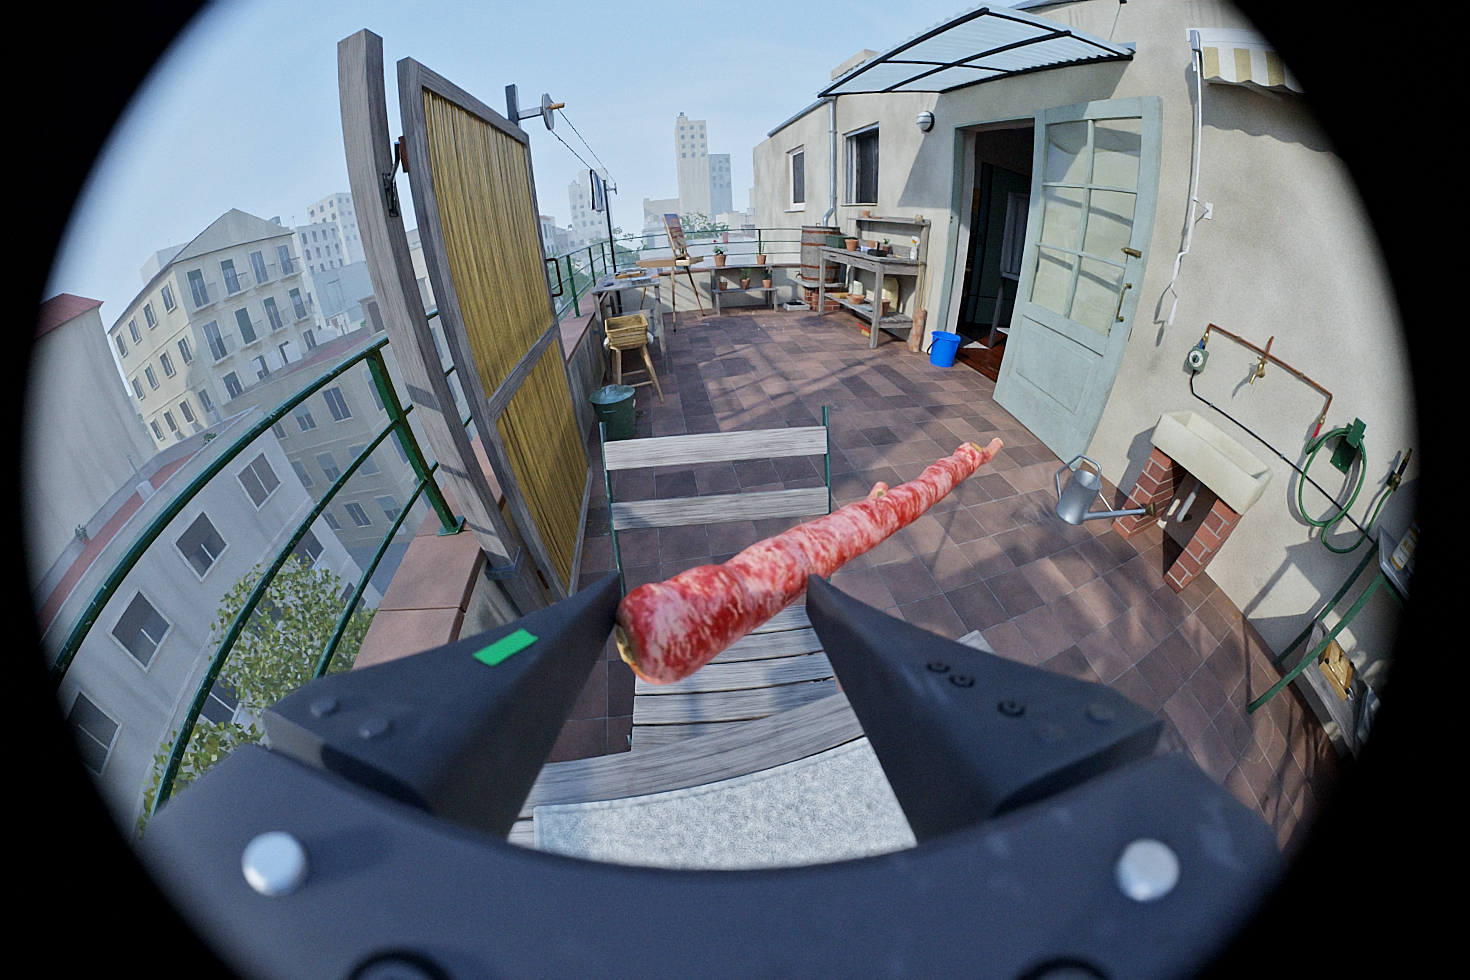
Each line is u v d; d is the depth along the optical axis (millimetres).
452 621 668
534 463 1071
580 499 1564
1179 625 929
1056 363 1875
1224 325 852
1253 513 813
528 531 941
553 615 87
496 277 856
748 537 1614
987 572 1349
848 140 3845
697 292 4545
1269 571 704
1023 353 2176
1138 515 1276
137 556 128
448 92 476
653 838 269
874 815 272
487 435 776
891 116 2826
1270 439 707
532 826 271
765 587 131
